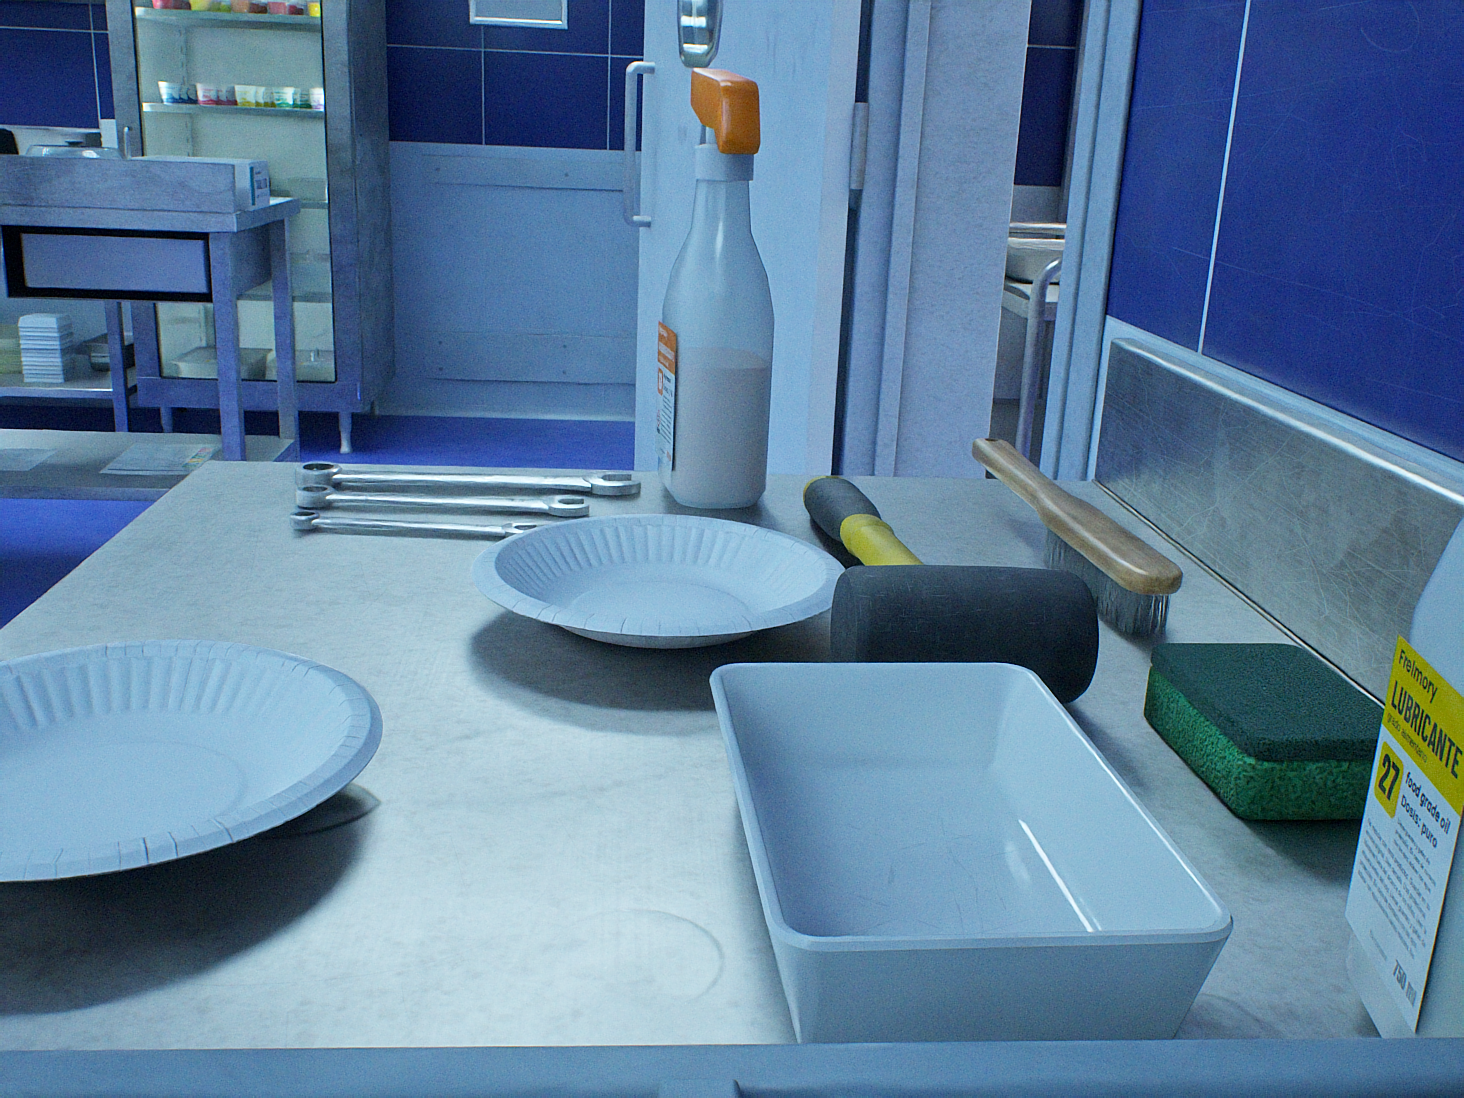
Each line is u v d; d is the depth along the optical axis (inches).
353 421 203.17
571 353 208.25
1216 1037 14.68
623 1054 11.21
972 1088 11.03
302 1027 14.21
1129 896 15.66
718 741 21.15
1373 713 20.02
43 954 15.22
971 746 20.10
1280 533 27.24
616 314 207.81
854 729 19.90
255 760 19.76
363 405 182.74
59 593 26.15
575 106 198.83
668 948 15.83
